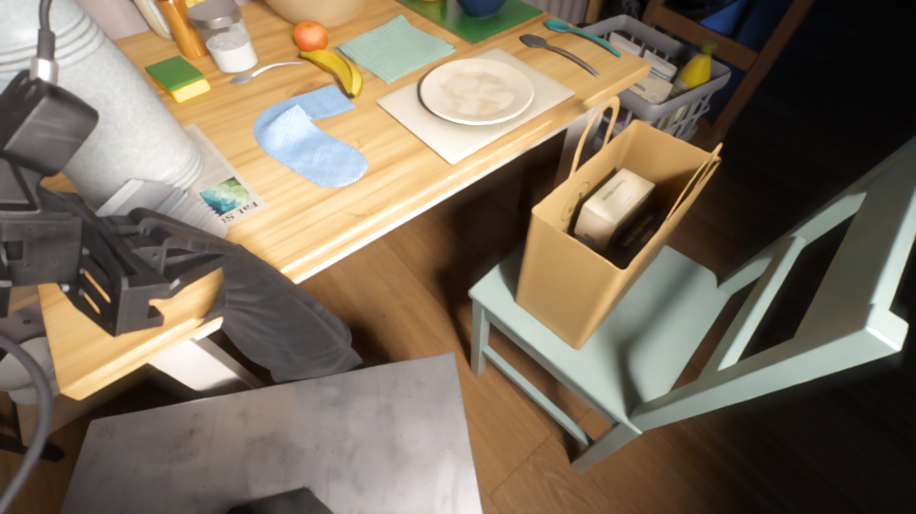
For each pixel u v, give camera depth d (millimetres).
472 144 628
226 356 644
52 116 219
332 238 523
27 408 998
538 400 941
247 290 400
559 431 1082
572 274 610
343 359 551
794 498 990
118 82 470
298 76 754
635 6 1660
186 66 714
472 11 861
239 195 569
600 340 757
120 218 306
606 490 1000
